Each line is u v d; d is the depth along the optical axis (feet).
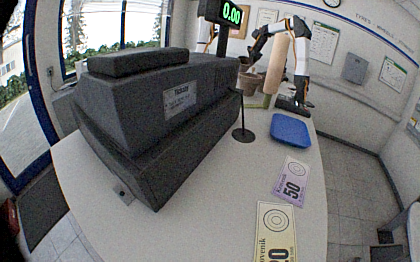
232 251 0.480
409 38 2.463
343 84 5.818
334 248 2.332
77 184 0.509
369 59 4.539
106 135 0.501
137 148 0.451
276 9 5.461
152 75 0.419
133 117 0.400
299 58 1.995
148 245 0.422
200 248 0.473
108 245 0.339
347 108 6.224
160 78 0.457
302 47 1.889
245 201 0.723
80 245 1.296
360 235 2.460
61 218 1.472
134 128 0.416
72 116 2.619
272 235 0.553
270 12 5.623
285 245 0.505
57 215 1.433
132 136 0.416
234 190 0.778
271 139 1.272
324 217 0.636
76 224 1.668
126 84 0.335
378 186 4.198
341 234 2.668
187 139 0.664
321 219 0.626
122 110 0.351
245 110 1.713
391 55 3.693
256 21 6.127
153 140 0.526
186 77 0.597
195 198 0.695
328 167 5.258
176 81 0.545
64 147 0.672
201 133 0.789
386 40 3.508
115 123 0.378
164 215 0.573
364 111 5.784
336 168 5.232
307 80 2.096
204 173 0.852
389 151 5.139
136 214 0.530
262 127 1.430
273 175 0.911
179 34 7.484
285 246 0.500
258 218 0.633
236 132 1.284
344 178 4.715
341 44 4.970
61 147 0.656
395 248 1.381
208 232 0.547
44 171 2.103
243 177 0.869
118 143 0.448
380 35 3.595
